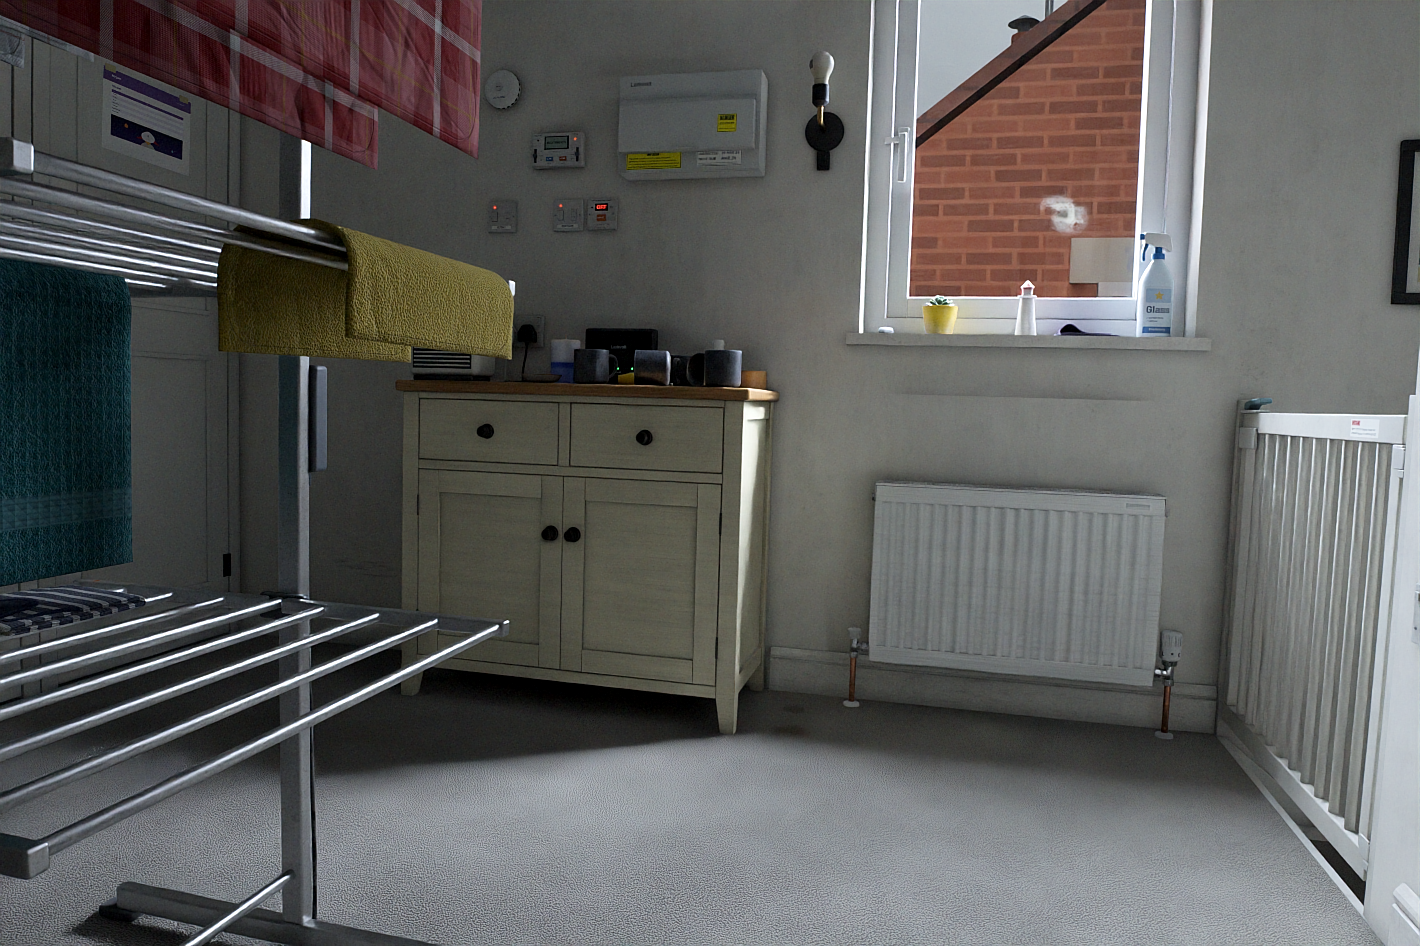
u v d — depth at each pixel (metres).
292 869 1.251
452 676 2.572
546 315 2.654
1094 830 1.729
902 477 2.436
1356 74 2.124
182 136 2.653
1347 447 1.627
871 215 2.533
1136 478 2.296
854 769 1.998
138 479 2.567
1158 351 2.266
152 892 1.319
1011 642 2.281
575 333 2.635
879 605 2.357
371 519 2.833
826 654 2.504
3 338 0.963
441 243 2.721
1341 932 1.391
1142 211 2.376
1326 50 2.136
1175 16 2.324
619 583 2.246
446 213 2.712
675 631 2.218
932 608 2.322
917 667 2.441
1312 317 2.178
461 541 2.344
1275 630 1.925
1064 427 2.331
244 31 0.642
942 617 2.317
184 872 1.475
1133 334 2.388
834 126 2.410
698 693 2.204
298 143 1.182
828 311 2.458
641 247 2.573
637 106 2.433
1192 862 1.610
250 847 1.567
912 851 1.632
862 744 2.148
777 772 1.970
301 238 0.745
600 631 2.266
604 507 2.244
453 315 0.933
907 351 2.414
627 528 2.233
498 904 1.420
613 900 1.443
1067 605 2.247
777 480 2.518
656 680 2.230
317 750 2.006
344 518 2.856
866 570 2.474
